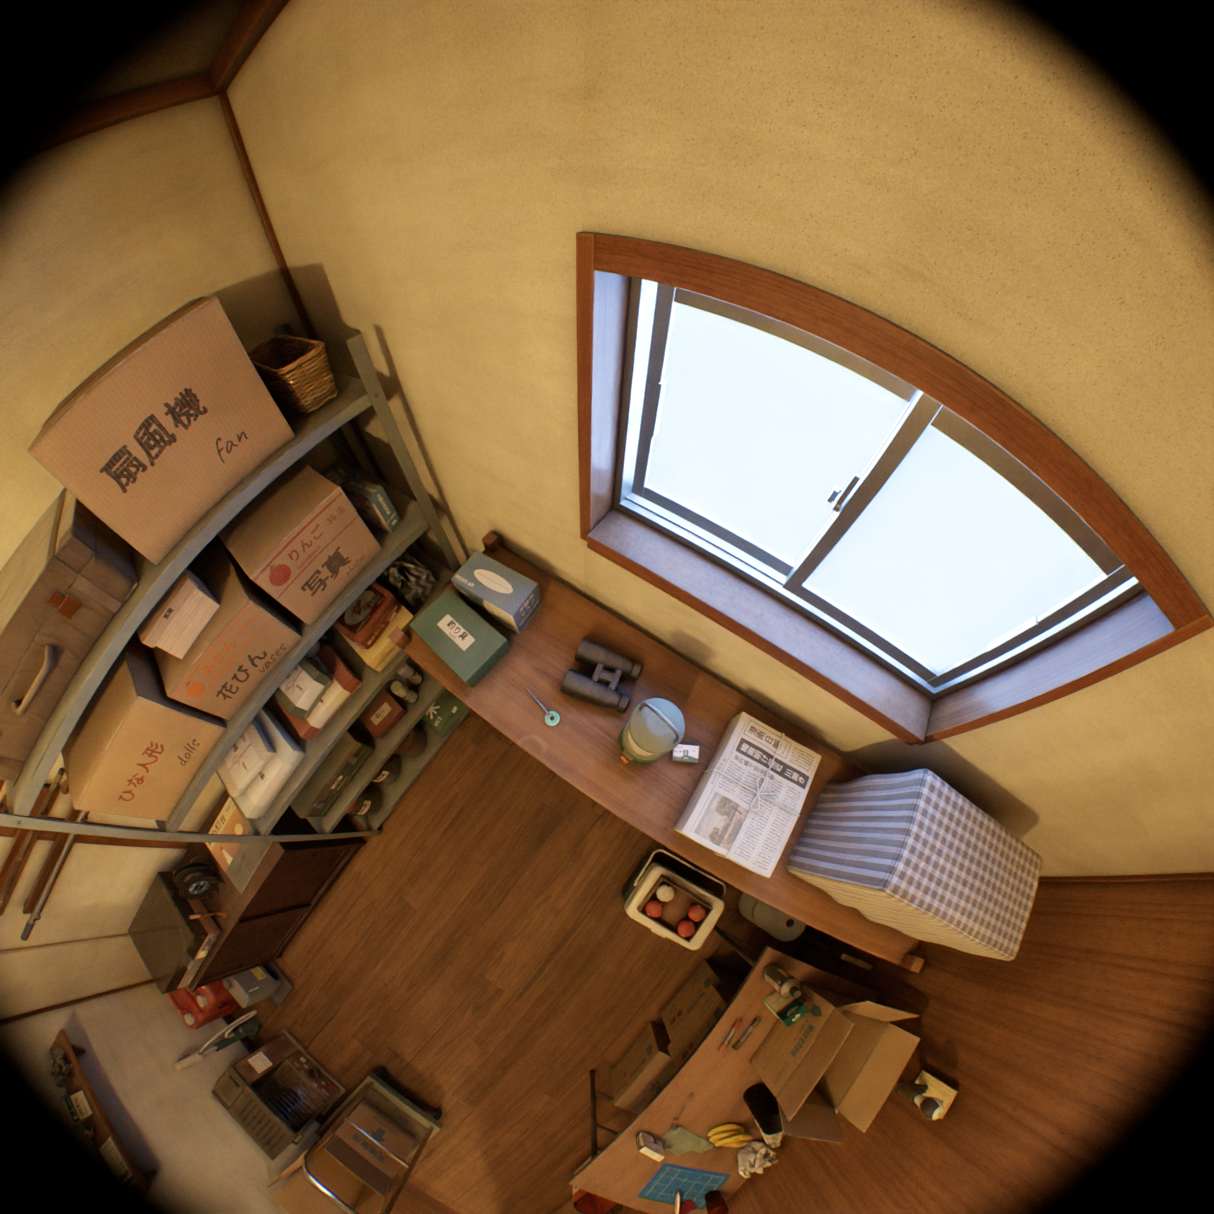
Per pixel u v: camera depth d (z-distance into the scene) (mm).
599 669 866
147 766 498
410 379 713
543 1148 886
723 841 667
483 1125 944
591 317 388
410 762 1865
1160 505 123
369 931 1483
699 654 920
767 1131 512
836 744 838
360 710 1184
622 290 394
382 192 331
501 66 148
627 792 783
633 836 1839
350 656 1259
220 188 294
